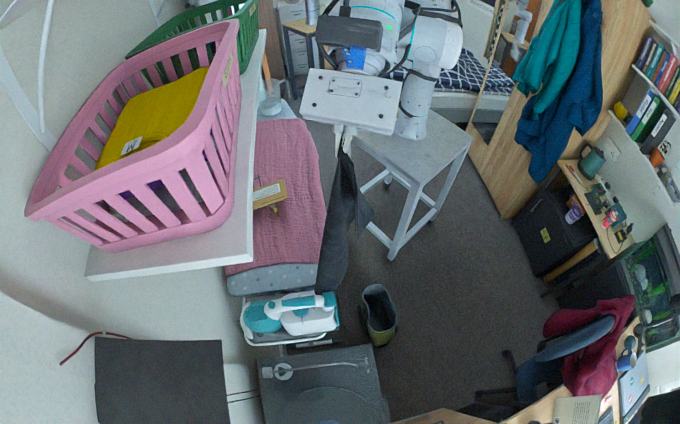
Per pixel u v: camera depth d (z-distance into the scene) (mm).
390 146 1082
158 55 306
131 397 176
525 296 1495
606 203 962
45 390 100
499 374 1257
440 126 1153
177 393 185
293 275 751
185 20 483
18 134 119
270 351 1148
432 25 342
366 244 1767
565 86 806
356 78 321
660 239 527
